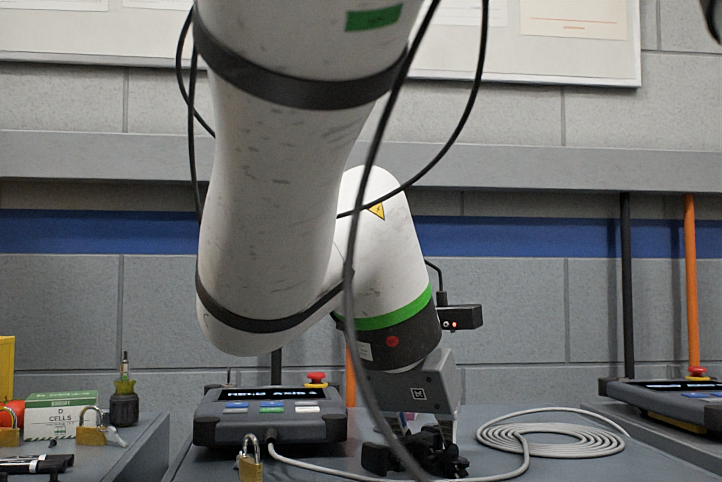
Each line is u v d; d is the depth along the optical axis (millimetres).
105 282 1119
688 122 1280
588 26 1249
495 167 1168
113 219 1127
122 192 1132
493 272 1209
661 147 1269
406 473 707
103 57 1130
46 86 1128
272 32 303
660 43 1283
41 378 1095
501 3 1229
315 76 323
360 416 1011
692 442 850
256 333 519
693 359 1210
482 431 909
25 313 1099
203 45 336
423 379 673
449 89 1221
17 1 1116
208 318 531
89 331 1110
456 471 690
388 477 692
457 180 1157
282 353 1149
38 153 1069
